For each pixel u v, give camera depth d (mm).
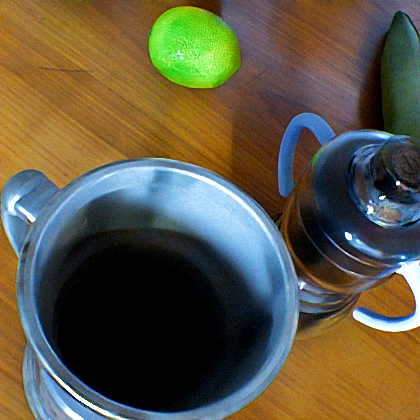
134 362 319
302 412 335
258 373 200
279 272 221
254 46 443
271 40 450
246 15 455
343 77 452
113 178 220
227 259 252
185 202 240
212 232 248
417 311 271
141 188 233
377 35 482
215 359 255
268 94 426
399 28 457
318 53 456
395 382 357
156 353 324
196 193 234
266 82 431
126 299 333
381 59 449
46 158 363
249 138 406
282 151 322
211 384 242
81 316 323
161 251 266
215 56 379
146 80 406
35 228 202
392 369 360
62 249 234
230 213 234
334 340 359
